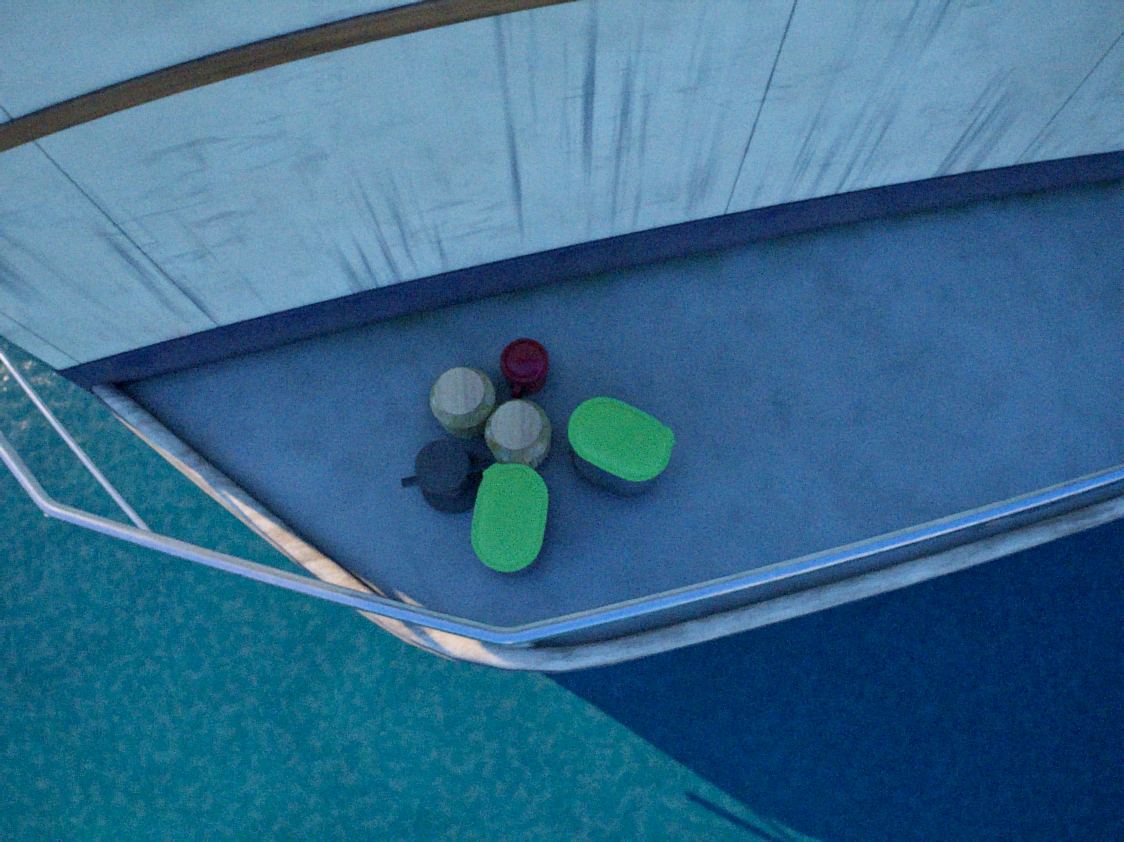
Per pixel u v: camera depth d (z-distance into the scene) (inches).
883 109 60.40
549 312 76.66
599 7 44.05
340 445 73.34
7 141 40.15
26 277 54.04
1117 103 65.10
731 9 46.31
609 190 64.16
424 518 71.45
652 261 77.61
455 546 70.76
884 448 72.73
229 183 51.22
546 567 70.19
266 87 43.69
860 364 74.97
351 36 41.14
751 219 73.51
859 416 73.58
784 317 76.32
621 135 57.11
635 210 68.24
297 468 72.79
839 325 76.06
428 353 75.67
